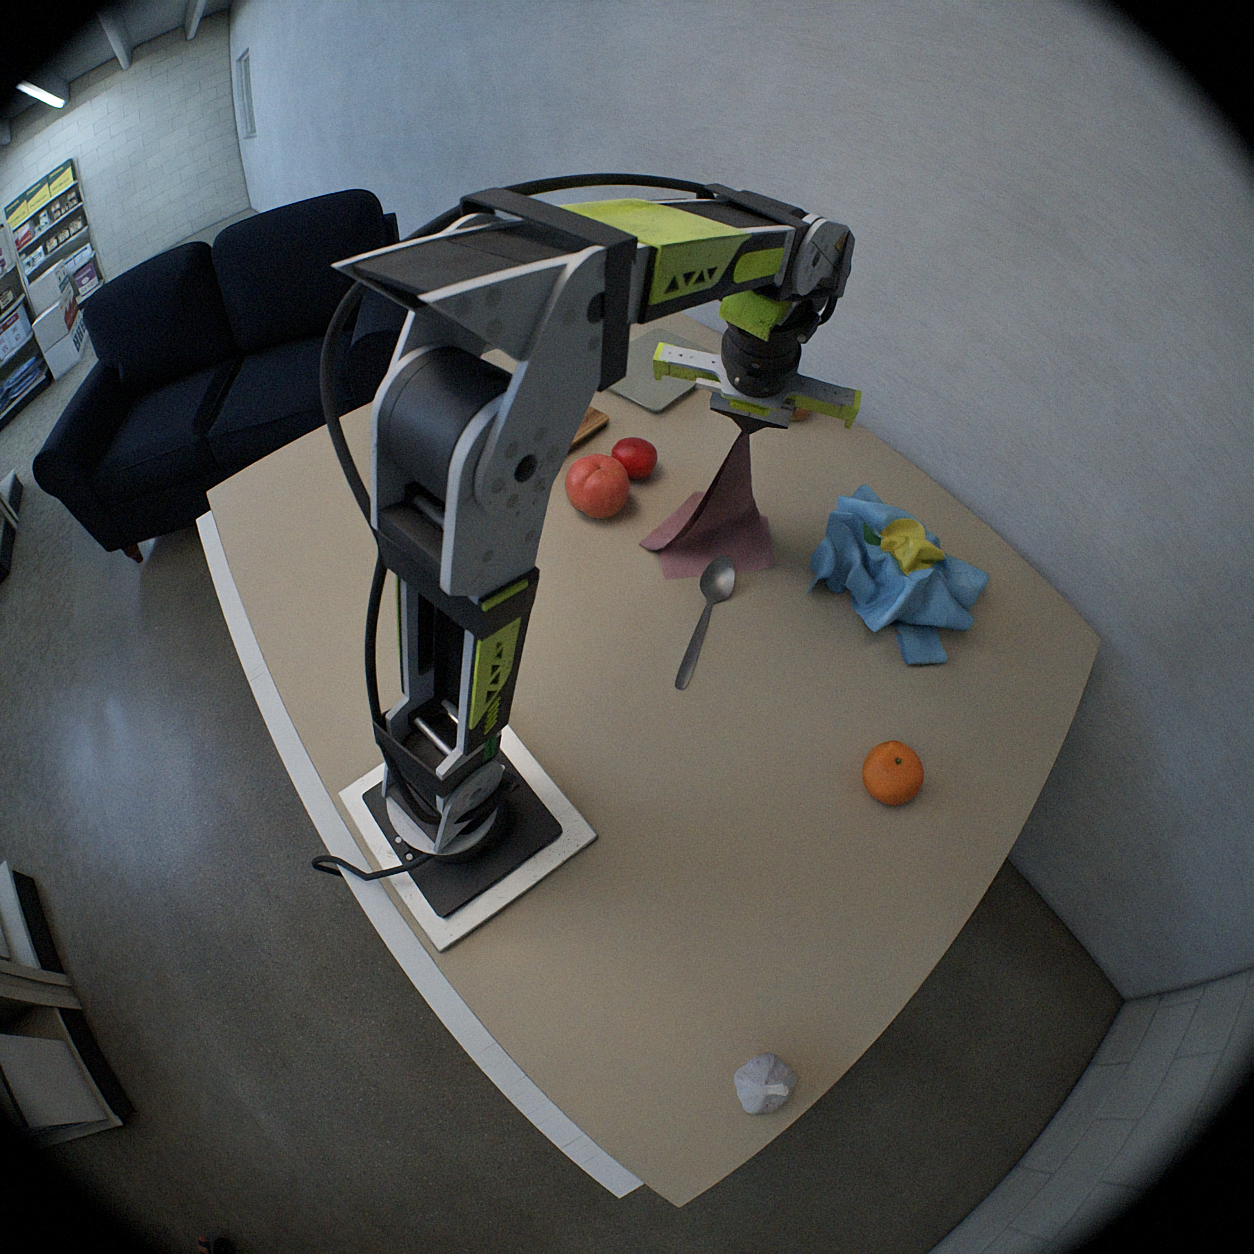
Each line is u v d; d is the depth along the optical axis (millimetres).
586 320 167
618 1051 383
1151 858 731
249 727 1270
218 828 1109
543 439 192
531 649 600
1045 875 1068
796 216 265
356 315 1501
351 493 716
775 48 550
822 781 534
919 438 878
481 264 143
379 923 432
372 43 1186
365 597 623
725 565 661
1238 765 481
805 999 411
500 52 929
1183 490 484
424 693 347
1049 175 398
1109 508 624
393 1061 870
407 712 343
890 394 876
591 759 537
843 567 668
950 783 534
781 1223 635
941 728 572
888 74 463
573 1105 350
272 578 630
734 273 219
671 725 562
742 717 571
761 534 702
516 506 204
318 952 988
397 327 1225
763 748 552
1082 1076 716
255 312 1331
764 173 771
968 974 1006
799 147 684
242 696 1316
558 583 651
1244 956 379
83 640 1341
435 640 320
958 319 685
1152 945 736
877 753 516
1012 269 556
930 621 614
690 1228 647
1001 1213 408
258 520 682
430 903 423
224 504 698
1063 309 525
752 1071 349
